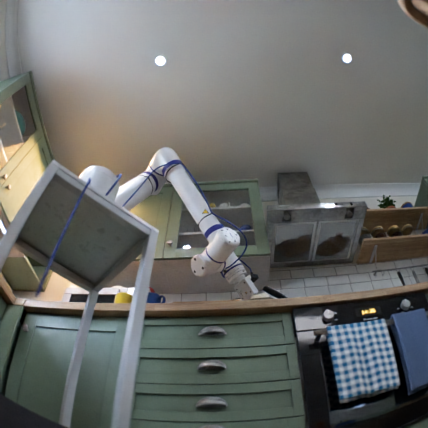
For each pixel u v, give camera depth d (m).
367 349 1.012
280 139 2.536
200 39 2.064
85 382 1.083
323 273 2.149
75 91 2.275
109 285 2.082
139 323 0.764
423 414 0.783
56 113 2.379
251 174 2.737
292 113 2.398
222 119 2.442
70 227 1.005
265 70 2.198
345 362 0.986
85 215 0.975
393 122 2.389
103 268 1.118
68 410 0.797
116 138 2.535
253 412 0.972
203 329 1.224
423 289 1.226
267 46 2.085
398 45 1.959
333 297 1.259
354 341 1.041
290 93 2.300
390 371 0.924
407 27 1.825
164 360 1.157
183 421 0.962
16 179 1.846
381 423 0.824
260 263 1.940
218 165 2.688
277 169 2.704
